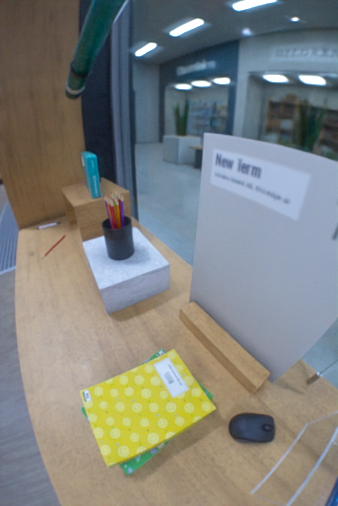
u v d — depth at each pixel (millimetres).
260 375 333
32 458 395
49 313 491
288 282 259
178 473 216
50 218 977
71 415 286
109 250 530
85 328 465
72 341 429
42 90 636
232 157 271
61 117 760
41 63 560
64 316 489
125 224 566
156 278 540
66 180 938
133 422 258
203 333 423
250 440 242
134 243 617
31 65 540
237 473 210
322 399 299
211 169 315
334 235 185
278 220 245
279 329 295
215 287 413
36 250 738
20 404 559
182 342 449
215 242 368
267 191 244
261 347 343
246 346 382
